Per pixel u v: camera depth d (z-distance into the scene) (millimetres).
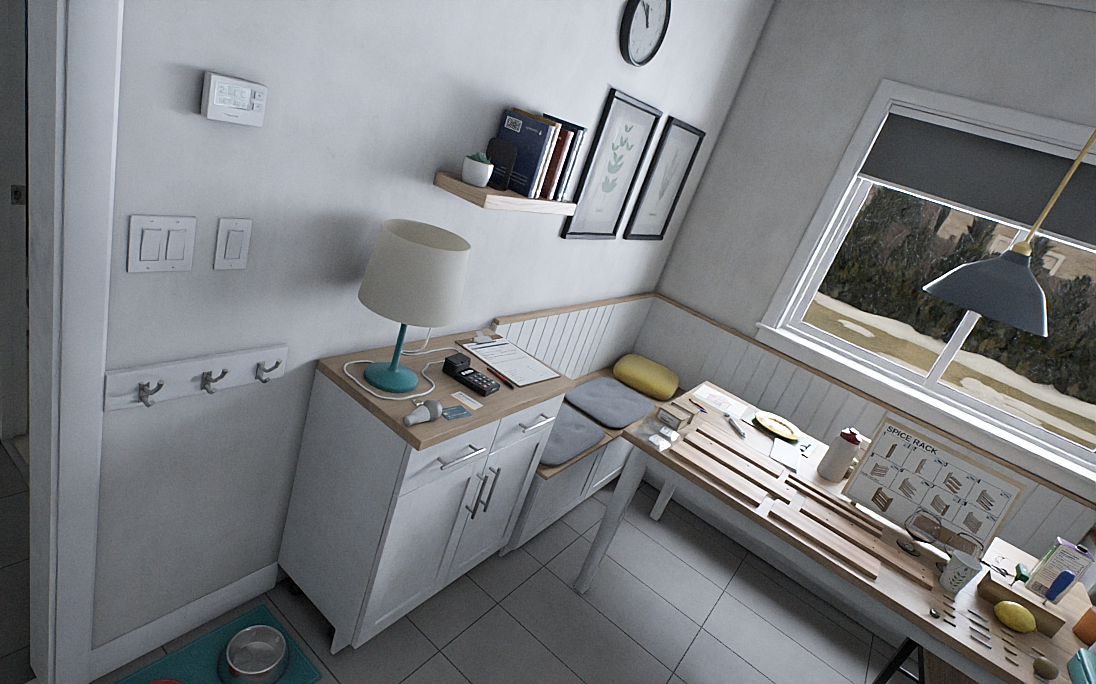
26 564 1712
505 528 2201
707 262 3254
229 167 1176
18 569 1691
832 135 2826
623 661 2068
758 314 3132
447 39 1451
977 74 2487
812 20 2812
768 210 3036
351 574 1642
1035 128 2393
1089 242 2374
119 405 1206
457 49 1490
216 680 1582
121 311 1141
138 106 1007
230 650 1621
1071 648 1673
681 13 2259
